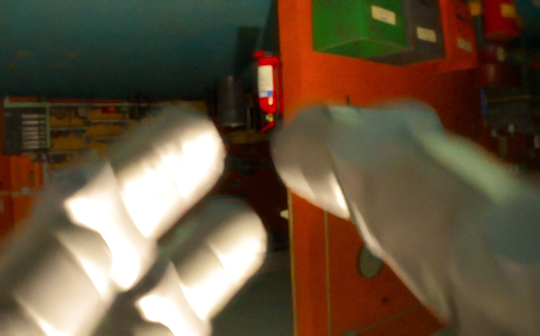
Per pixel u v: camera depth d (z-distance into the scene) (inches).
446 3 138.63
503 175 2.28
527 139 222.15
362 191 2.86
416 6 127.71
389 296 150.42
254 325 190.26
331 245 133.25
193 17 164.18
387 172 2.62
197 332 3.57
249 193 429.54
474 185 2.23
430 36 131.39
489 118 189.22
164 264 3.51
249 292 240.82
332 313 134.00
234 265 3.73
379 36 116.33
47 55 196.06
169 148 3.21
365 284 142.75
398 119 2.96
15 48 177.10
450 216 2.19
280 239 381.58
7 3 126.18
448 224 2.14
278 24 179.83
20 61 199.92
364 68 141.68
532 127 178.01
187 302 3.51
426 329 165.05
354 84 138.80
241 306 217.18
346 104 136.63
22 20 144.15
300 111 3.62
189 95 358.45
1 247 298.52
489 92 187.16
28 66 211.93
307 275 129.08
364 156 2.81
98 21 157.52
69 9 140.83
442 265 2.11
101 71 243.68
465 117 180.39
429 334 166.49
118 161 3.09
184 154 3.25
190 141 3.30
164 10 153.43
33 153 305.19
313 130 3.36
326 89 131.54
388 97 148.94
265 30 187.76
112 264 2.84
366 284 143.05
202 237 3.69
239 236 3.77
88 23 158.34
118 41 187.32
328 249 132.53
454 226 2.11
